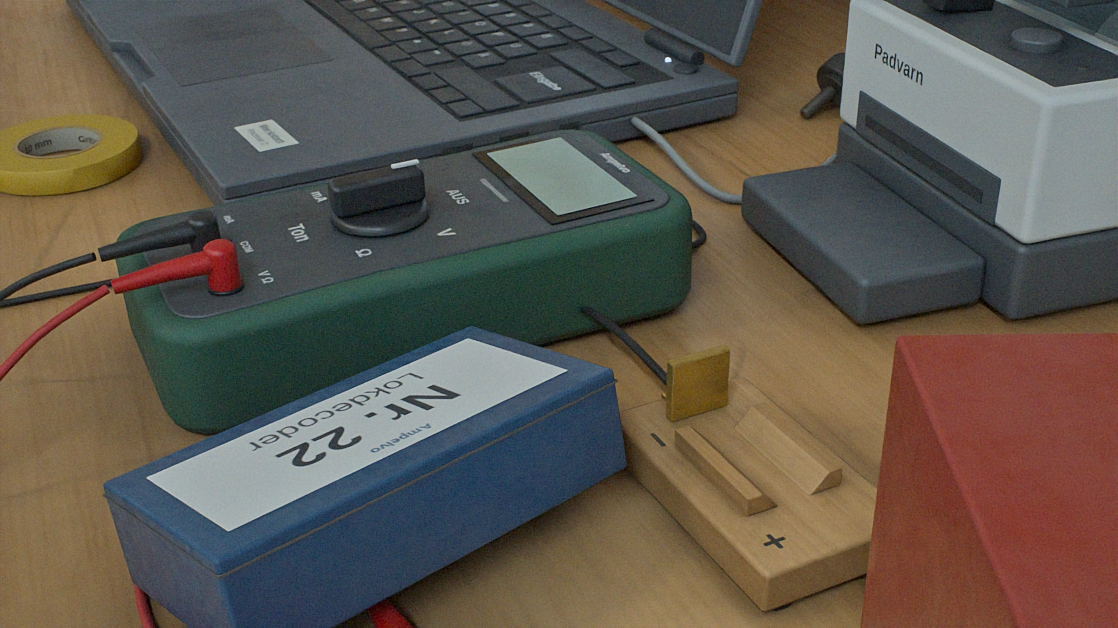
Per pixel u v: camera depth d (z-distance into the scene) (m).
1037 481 0.191
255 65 0.607
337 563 0.289
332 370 0.388
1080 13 0.499
